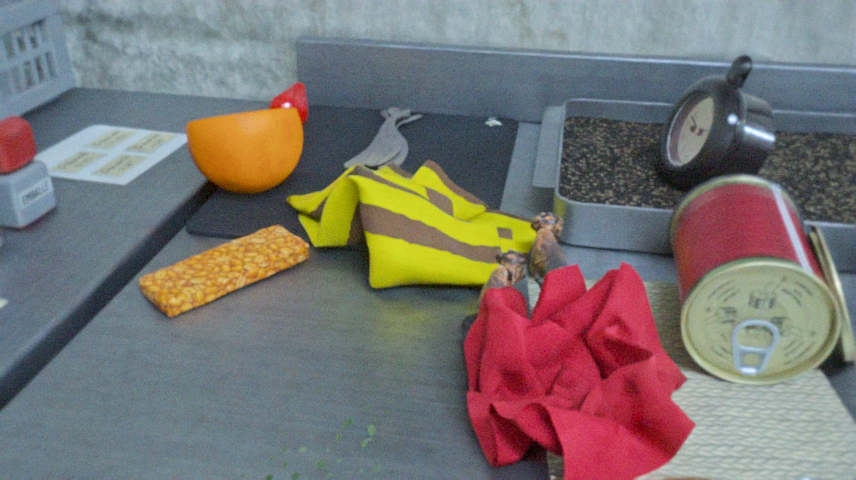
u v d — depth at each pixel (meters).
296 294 0.575
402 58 0.890
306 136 0.842
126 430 0.448
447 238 0.584
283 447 0.436
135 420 0.456
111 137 0.835
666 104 0.838
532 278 0.594
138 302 0.564
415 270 0.565
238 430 0.449
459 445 0.440
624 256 0.630
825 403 0.473
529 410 0.408
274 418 0.458
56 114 0.903
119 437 0.443
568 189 0.701
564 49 0.882
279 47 0.940
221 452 0.434
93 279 0.591
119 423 0.453
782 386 0.486
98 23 0.969
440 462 0.429
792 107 0.842
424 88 0.901
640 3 0.845
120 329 0.534
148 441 0.441
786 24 0.828
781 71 0.827
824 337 0.466
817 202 0.690
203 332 0.532
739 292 0.464
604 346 0.459
